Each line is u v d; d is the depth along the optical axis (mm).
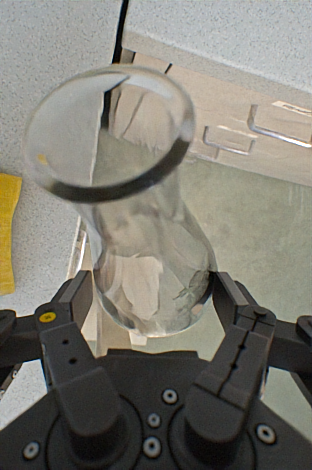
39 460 54
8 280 247
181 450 54
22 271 261
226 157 930
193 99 453
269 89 292
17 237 255
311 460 53
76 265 393
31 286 265
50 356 75
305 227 1340
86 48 236
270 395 1494
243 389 63
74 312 117
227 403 57
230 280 132
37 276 265
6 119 236
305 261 1375
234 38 255
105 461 53
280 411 1527
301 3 259
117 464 53
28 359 103
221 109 470
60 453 55
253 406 65
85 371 69
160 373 75
